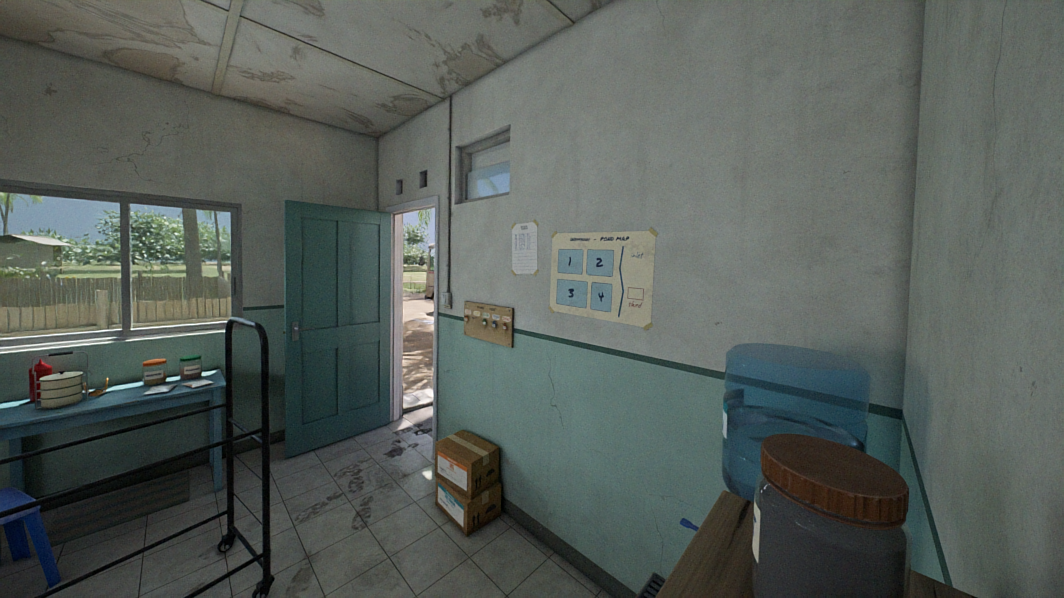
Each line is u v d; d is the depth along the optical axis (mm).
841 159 1049
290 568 1739
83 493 2198
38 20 1799
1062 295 226
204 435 2597
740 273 1240
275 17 1743
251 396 2791
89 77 2155
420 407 3660
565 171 1791
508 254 2105
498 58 2056
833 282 1065
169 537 1655
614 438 1606
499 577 1711
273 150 2835
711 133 1302
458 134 2463
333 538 1931
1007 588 283
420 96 2548
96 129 2182
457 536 1962
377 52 2019
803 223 1114
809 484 238
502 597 1609
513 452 2092
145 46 2005
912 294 886
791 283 1137
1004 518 295
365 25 1789
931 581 300
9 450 1958
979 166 407
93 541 1880
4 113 1948
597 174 1656
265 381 1550
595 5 1621
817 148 1088
